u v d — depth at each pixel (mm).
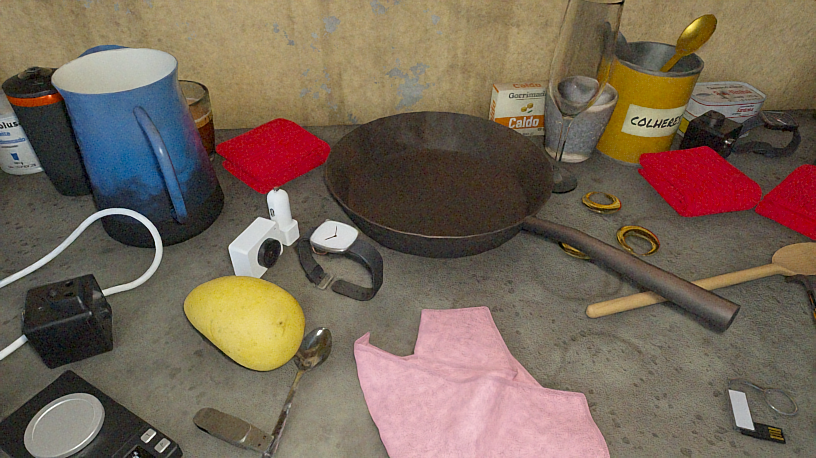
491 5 662
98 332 410
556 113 624
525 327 459
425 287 494
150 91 445
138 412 388
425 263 519
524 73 727
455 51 695
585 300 486
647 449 375
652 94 606
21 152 606
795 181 587
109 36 634
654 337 454
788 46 747
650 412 398
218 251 526
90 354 419
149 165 475
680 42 648
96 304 417
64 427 357
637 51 668
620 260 428
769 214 580
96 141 455
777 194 572
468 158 663
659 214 591
